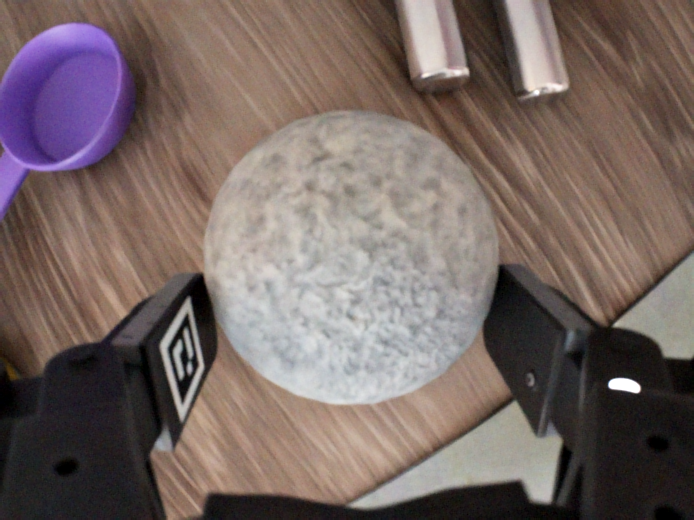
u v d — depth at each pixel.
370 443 0.137
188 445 0.135
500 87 0.137
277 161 0.078
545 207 0.138
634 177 0.139
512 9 0.120
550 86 0.119
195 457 0.135
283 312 0.073
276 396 0.136
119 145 0.133
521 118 0.137
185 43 0.133
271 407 0.136
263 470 0.136
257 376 0.135
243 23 0.133
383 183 0.072
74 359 0.056
